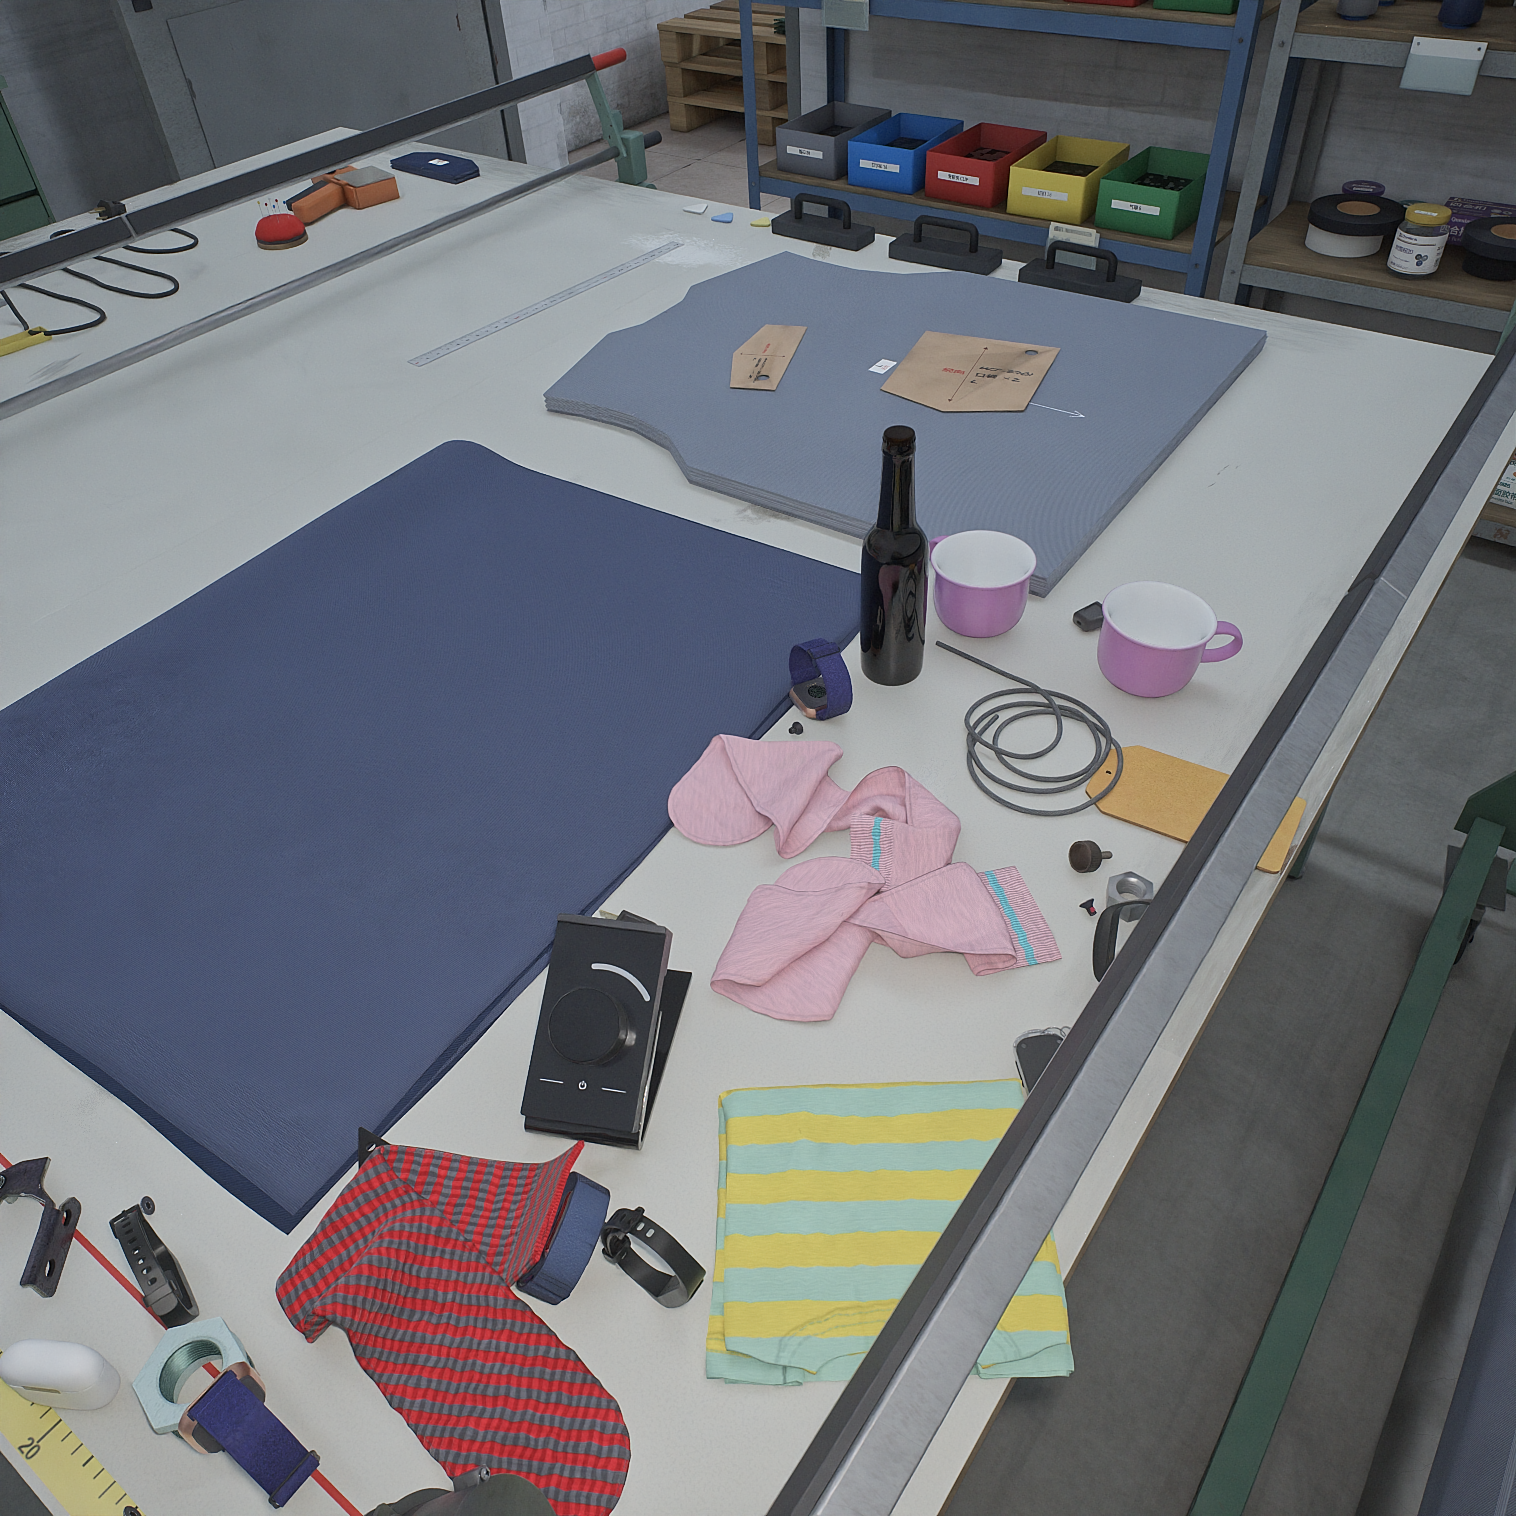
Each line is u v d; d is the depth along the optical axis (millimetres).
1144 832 907
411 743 1017
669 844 922
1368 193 2551
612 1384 635
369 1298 644
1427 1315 1069
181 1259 698
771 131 4966
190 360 1628
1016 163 2718
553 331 1641
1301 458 1298
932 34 3031
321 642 1129
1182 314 1527
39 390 1457
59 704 1051
